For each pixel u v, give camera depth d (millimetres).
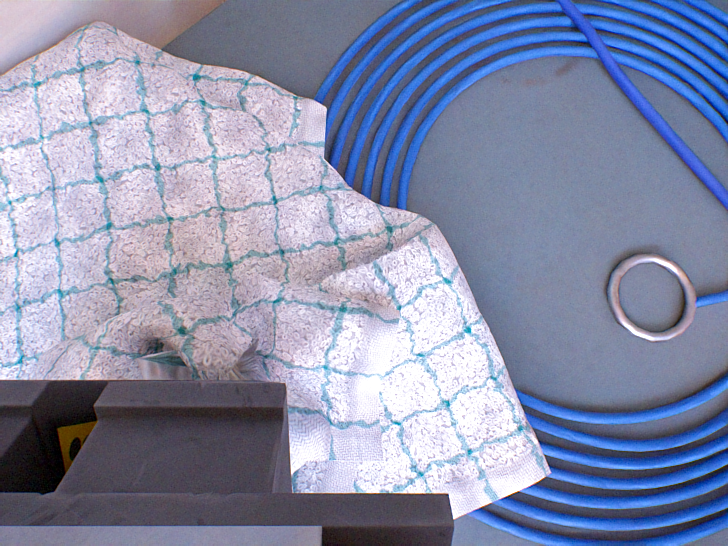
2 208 191
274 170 189
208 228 187
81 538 51
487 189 215
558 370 201
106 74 182
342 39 224
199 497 56
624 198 218
